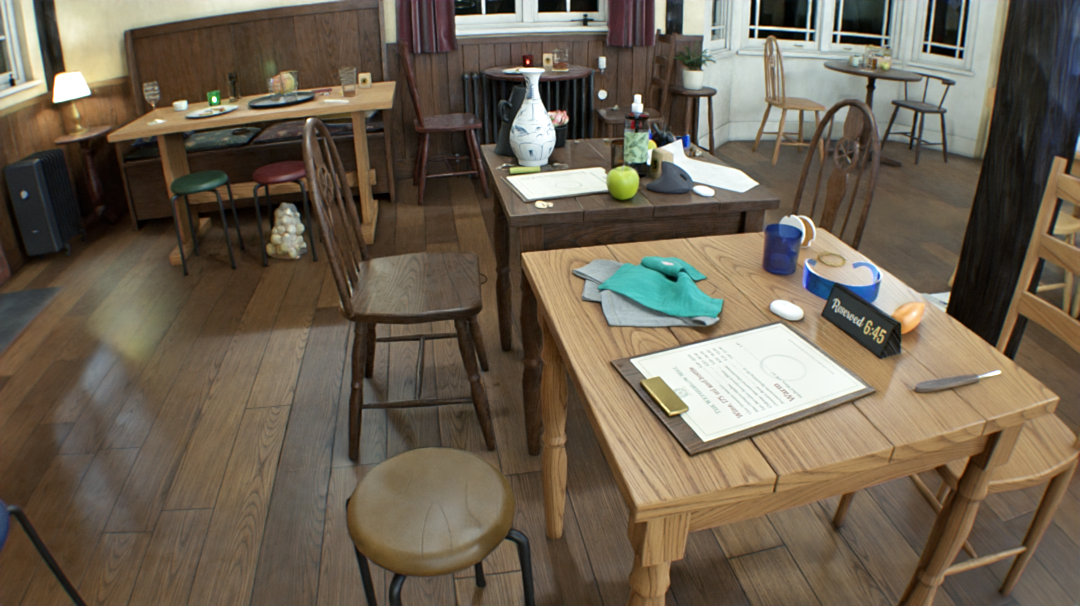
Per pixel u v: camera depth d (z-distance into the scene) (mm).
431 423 1989
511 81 3953
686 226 1618
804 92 5236
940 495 1556
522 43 4112
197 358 2324
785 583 1398
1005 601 1256
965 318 1613
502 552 1526
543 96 4297
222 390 2136
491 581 1444
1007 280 1464
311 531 1573
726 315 1040
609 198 1576
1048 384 2035
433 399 1812
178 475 1736
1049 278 2862
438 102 4188
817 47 5107
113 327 2544
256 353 2359
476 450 1874
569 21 4210
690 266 1192
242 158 3624
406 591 1413
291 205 3940
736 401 821
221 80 3796
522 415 2024
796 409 799
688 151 1996
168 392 2117
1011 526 1464
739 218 1636
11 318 2614
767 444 750
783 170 4506
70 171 3823
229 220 3736
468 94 4089
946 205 3881
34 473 1688
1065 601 1216
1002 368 868
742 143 5226
